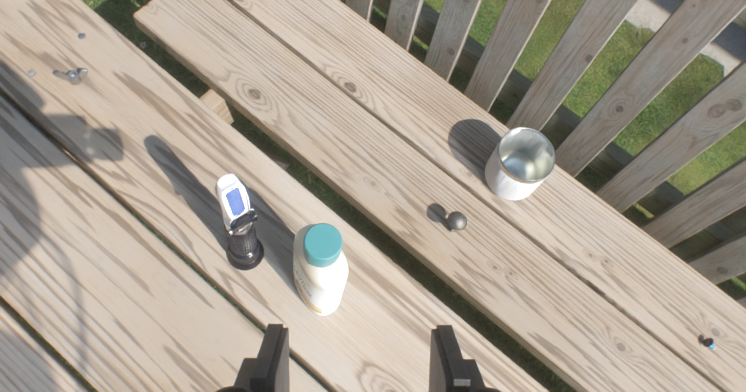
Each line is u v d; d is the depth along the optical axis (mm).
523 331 920
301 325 606
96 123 664
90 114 667
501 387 606
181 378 574
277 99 1024
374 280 633
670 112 1655
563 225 996
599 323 939
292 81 1041
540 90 1226
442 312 628
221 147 671
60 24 706
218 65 1035
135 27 1557
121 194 637
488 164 988
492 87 1319
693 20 904
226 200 483
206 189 650
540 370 1341
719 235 1213
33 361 565
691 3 888
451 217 930
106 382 565
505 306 931
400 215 969
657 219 1267
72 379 563
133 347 580
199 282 611
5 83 669
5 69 676
